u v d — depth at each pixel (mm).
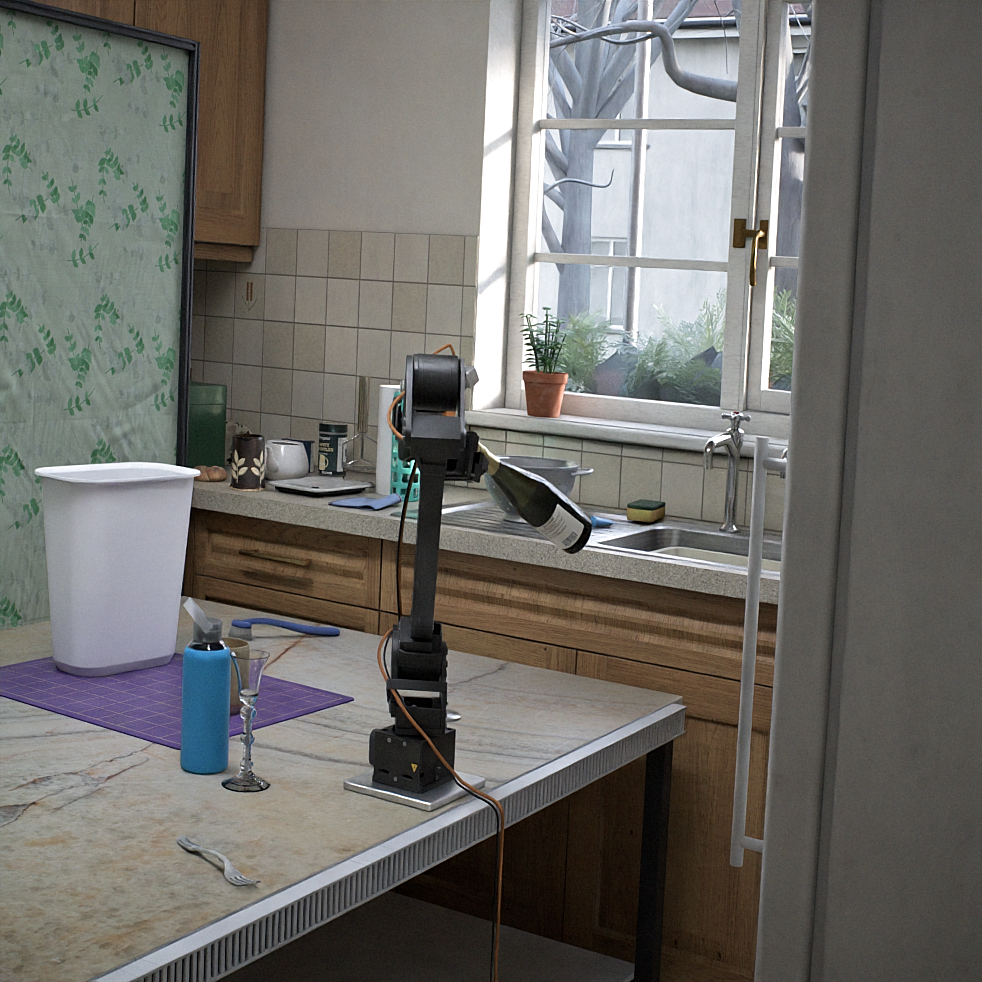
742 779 1430
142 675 2910
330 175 4259
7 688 2759
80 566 2833
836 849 1343
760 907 1386
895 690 1309
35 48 3157
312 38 4270
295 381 4345
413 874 2154
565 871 3297
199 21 4104
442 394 2187
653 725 2833
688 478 3730
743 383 3824
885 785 1318
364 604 3540
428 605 2307
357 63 4194
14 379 3182
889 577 1308
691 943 3152
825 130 1319
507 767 2500
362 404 3949
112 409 3435
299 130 4308
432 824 2222
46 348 3251
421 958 3053
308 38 4277
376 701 2846
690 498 3729
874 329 1305
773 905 1376
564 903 3306
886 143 1292
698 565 3083
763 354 3821
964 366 1266
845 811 1337
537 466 3660
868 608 1319
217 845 2075
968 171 1257
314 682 2952
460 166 4037
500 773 2466
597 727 2764
